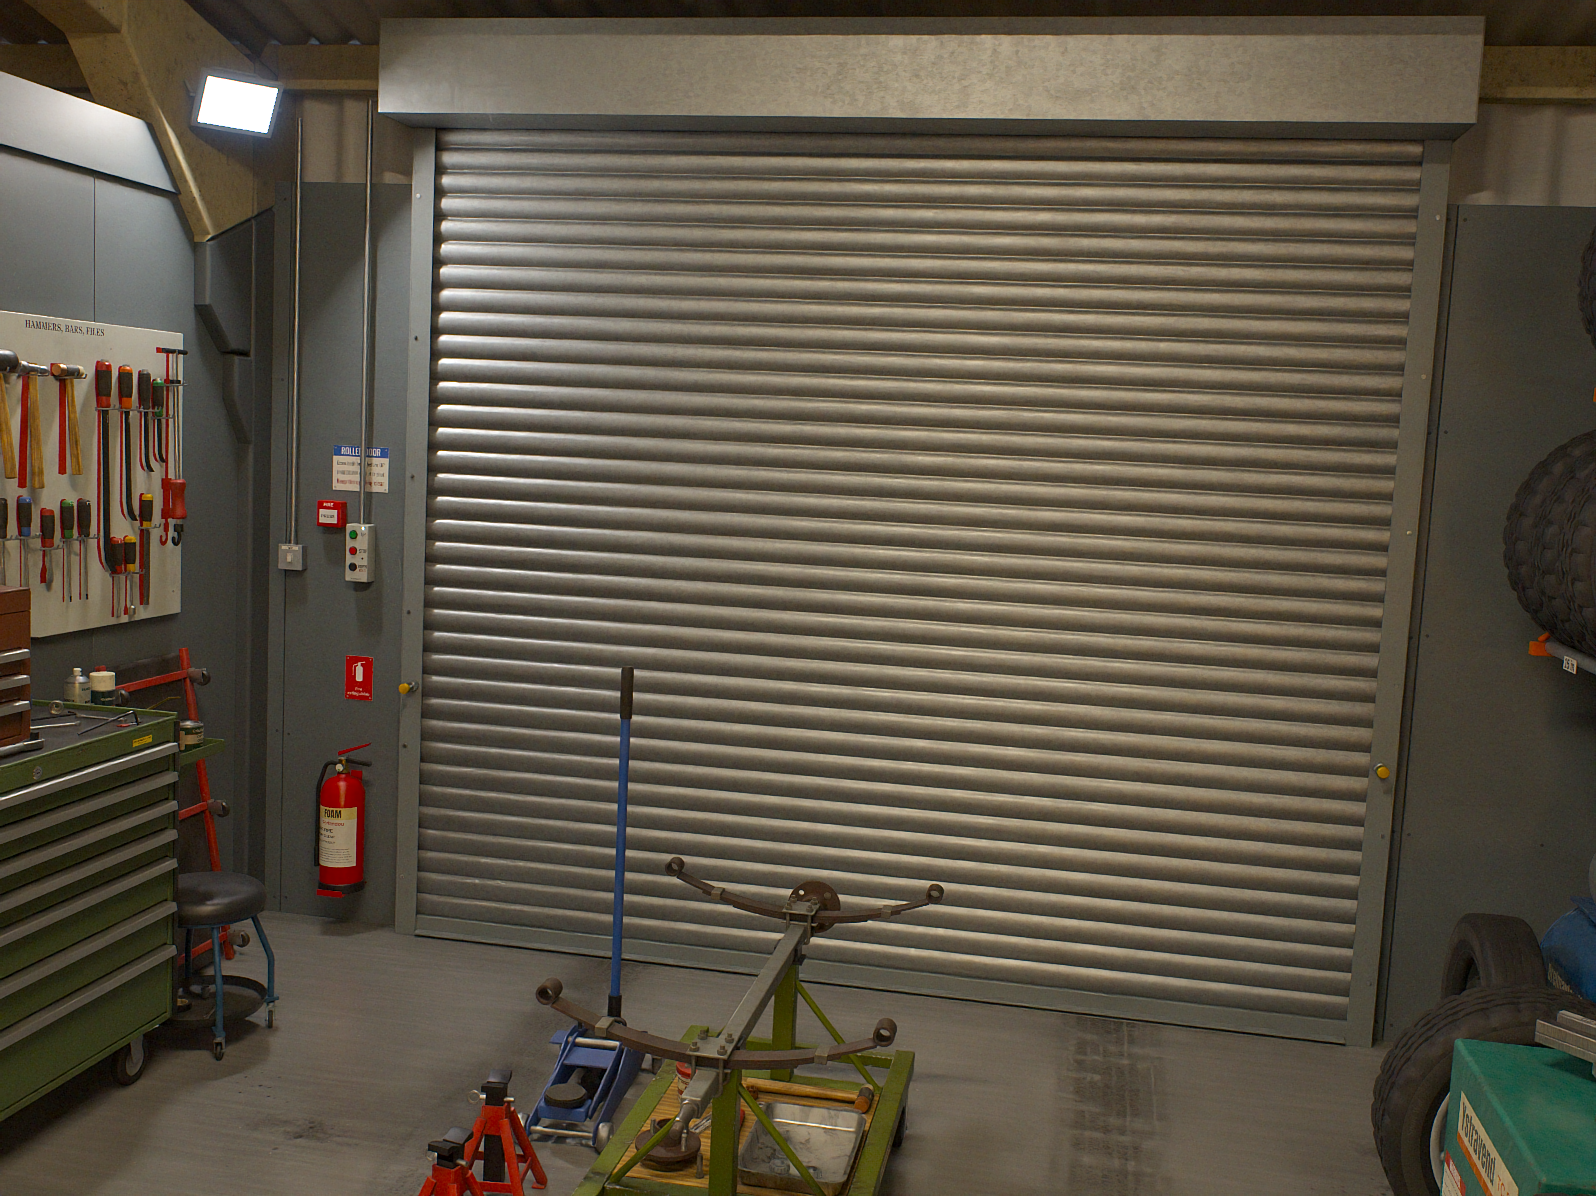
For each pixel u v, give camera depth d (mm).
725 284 4732
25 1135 3596
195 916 4006
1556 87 4286
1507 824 4481
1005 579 4658
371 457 5065
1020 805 4699
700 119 4508
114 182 4313
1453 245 4370
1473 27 4035
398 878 5105
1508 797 4474
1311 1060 4428
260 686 5170
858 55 4349
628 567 4873
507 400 4904
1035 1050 4401
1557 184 4412
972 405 4633
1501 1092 2752
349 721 5168
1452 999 3343
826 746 4801
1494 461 4400
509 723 5005
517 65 4544
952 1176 3621
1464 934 4073
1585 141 4380
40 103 3972
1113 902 4678
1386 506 4419
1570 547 3511
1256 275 4429
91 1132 3627
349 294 5031
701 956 4936
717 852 4902
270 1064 4052
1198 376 4485
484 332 4902
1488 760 4476
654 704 4897
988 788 4717
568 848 5002
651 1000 4638
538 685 4978
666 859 4939
